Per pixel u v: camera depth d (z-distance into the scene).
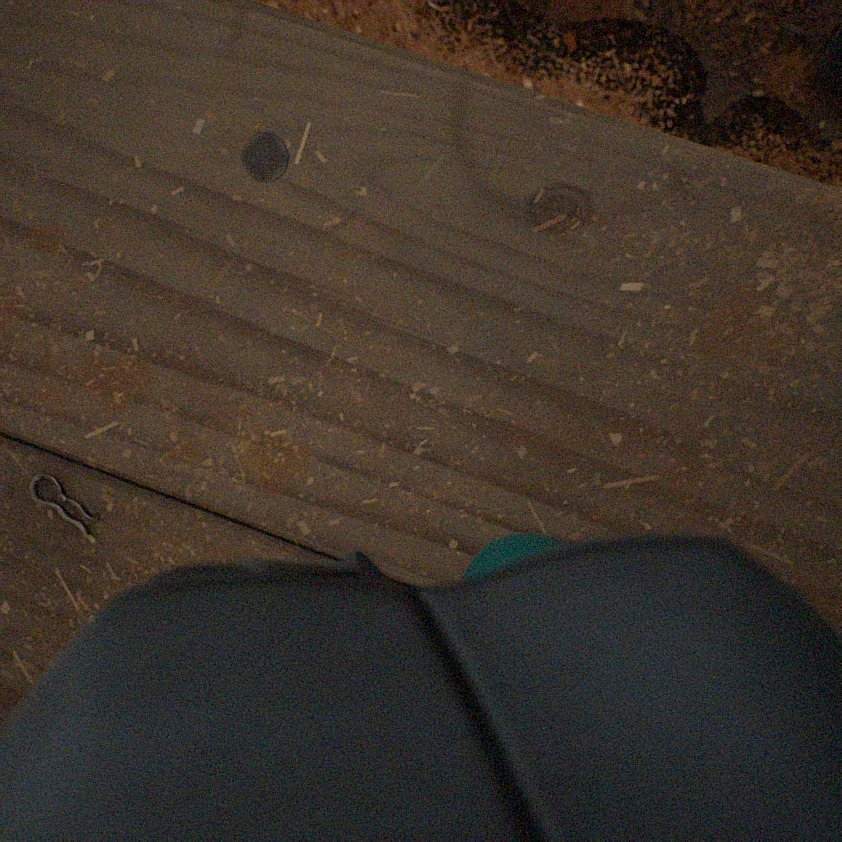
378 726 0.076
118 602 0.095
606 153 0.431
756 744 0.075
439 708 0.078
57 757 0.078
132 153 0.464
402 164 0.445
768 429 0.438
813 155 1.223
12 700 0.520
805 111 1.219
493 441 0.458
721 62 1.225
